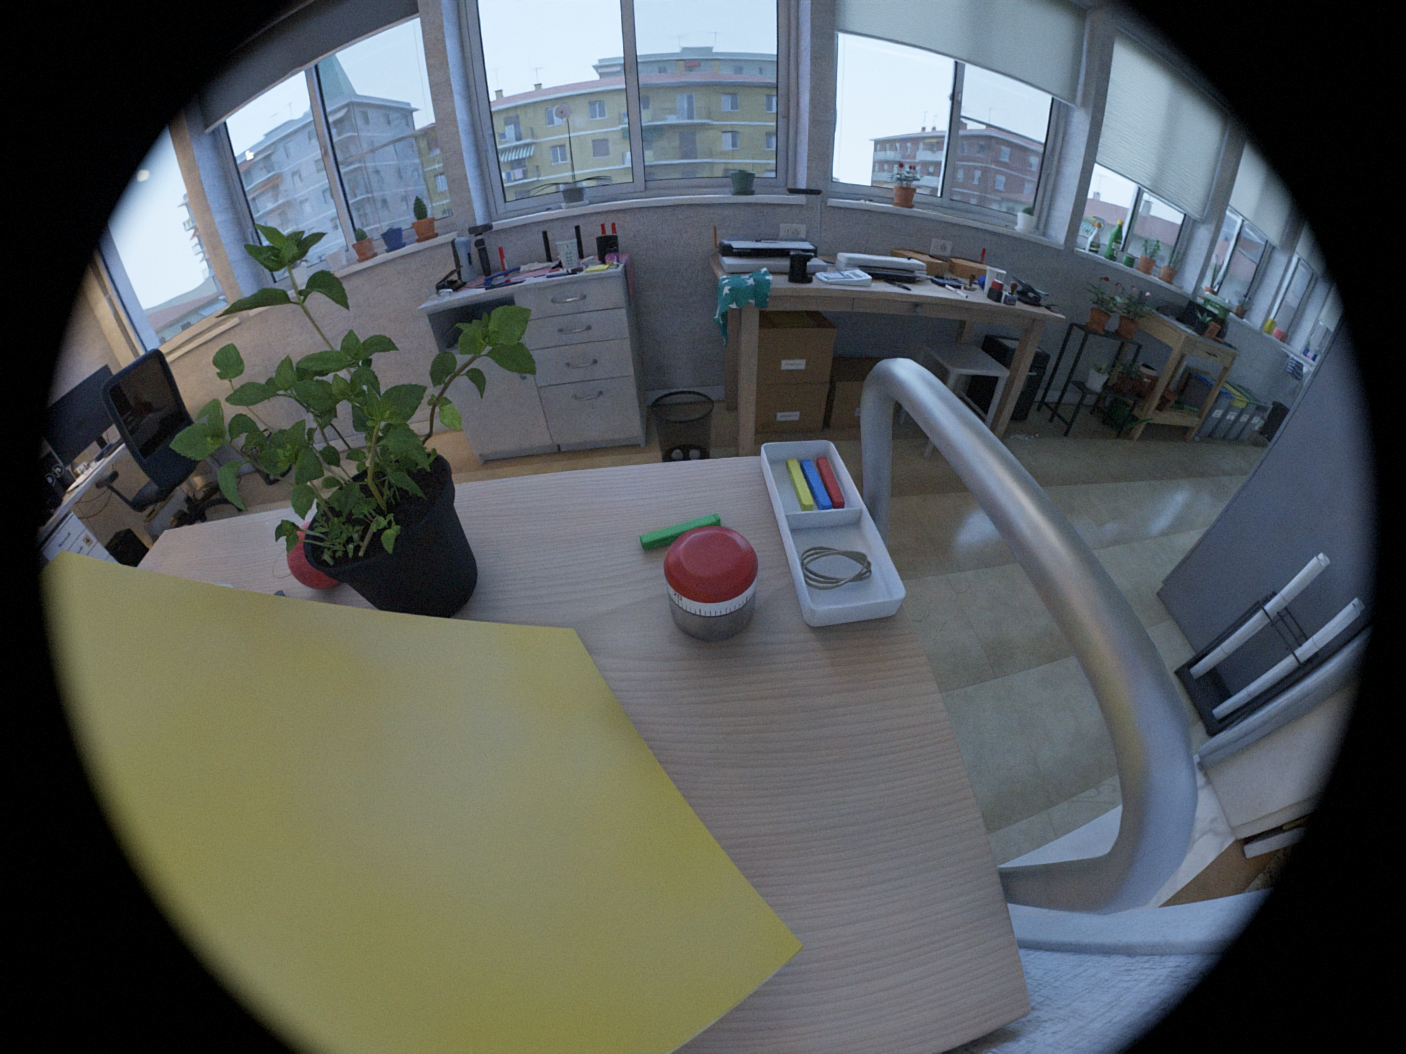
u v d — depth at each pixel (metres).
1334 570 0.435
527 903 0.109
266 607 0.148
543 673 0.236
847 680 0.267
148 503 1.185
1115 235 1.476
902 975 0.135
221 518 1.665
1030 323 1.345
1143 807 0.068
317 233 0.146
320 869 0.077
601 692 0.247
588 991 0.087
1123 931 0.135
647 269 1.663
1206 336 1.445
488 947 0.087
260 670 0.121
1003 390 1.606
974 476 0.155
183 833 0.052
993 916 0.148
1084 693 0.947
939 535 1.437
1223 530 0.851
